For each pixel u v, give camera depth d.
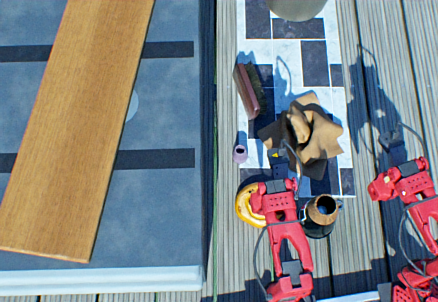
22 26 1.041
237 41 1.278
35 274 0.866
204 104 1.214
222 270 1.066
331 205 1.048
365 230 1.096
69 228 0.863
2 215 0.873
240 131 1.184
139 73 0.997
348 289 1.050
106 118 0.940
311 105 1.200
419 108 1.217
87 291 1.015
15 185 0.893
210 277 1.061
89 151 0.916
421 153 1.162
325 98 1.215
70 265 0.857
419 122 1.192
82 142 0.923
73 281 0.869
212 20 1.304
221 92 1.225
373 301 1.008
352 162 1.155
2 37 1.031
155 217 0.887
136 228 0.880
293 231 0.802
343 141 1.173
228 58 1.261
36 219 0.869
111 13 1.029
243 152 1.117
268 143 1.171
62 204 0.879
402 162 0.912
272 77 1.238
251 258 1.075
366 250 1.080
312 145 1.103
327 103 1.210
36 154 0.915
